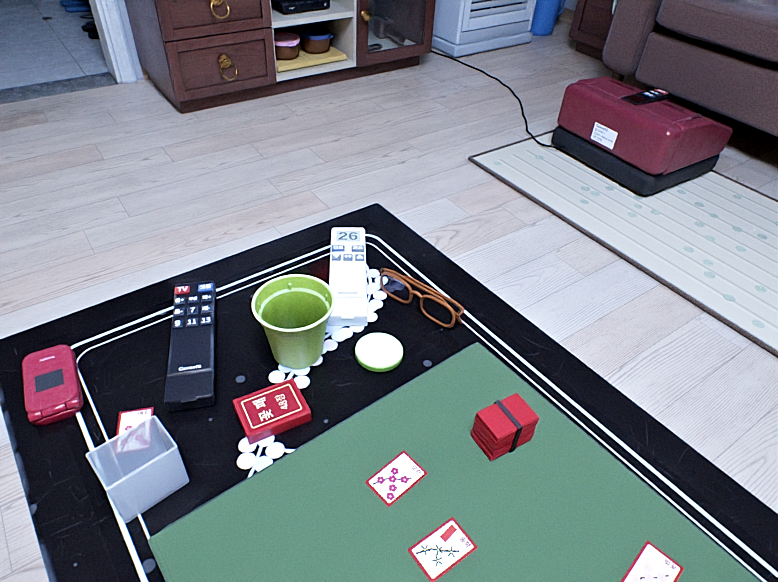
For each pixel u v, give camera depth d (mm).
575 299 1242
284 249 841
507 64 2385
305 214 1447
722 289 1279
